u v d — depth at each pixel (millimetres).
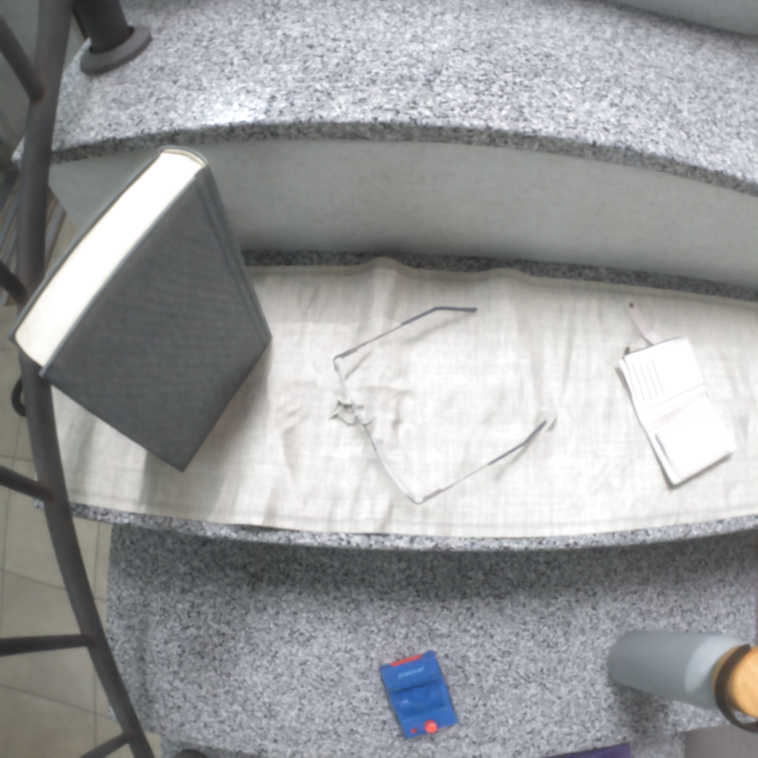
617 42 400
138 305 279
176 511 421
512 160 387
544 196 423
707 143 349
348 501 426
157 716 498
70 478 429
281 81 361
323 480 432
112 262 255
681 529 412
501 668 530
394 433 444
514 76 365
